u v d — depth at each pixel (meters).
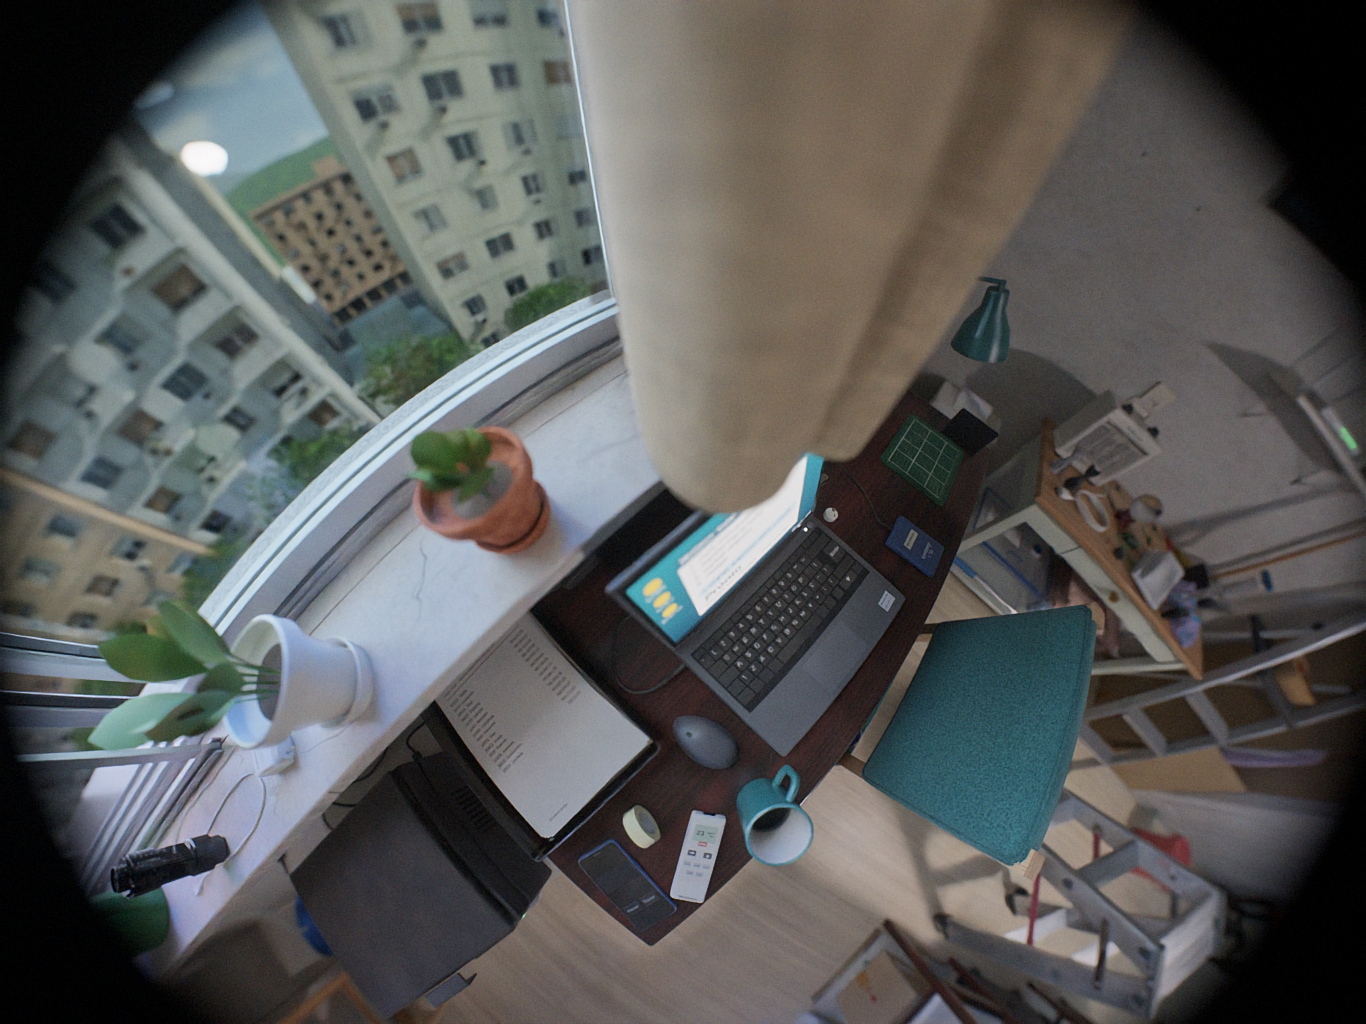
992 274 0.639
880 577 0.469
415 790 0.317
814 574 0.469
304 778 0.169
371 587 0.265
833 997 0.490
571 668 0.399
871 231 0.054
